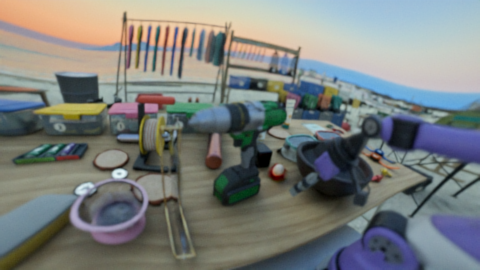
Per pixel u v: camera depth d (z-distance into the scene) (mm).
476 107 10711
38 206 264
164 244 288
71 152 439
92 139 555
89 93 1933
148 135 469
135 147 574
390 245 222
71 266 222
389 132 231
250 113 355
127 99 3623
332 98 2873
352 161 297
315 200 474
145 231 302
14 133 510
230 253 300
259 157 569
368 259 247
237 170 422
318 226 385
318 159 333
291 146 648
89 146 512
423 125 198
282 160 659
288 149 674
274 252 313
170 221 343
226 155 633
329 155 311
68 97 1819
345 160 291
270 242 335
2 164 386
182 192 432
